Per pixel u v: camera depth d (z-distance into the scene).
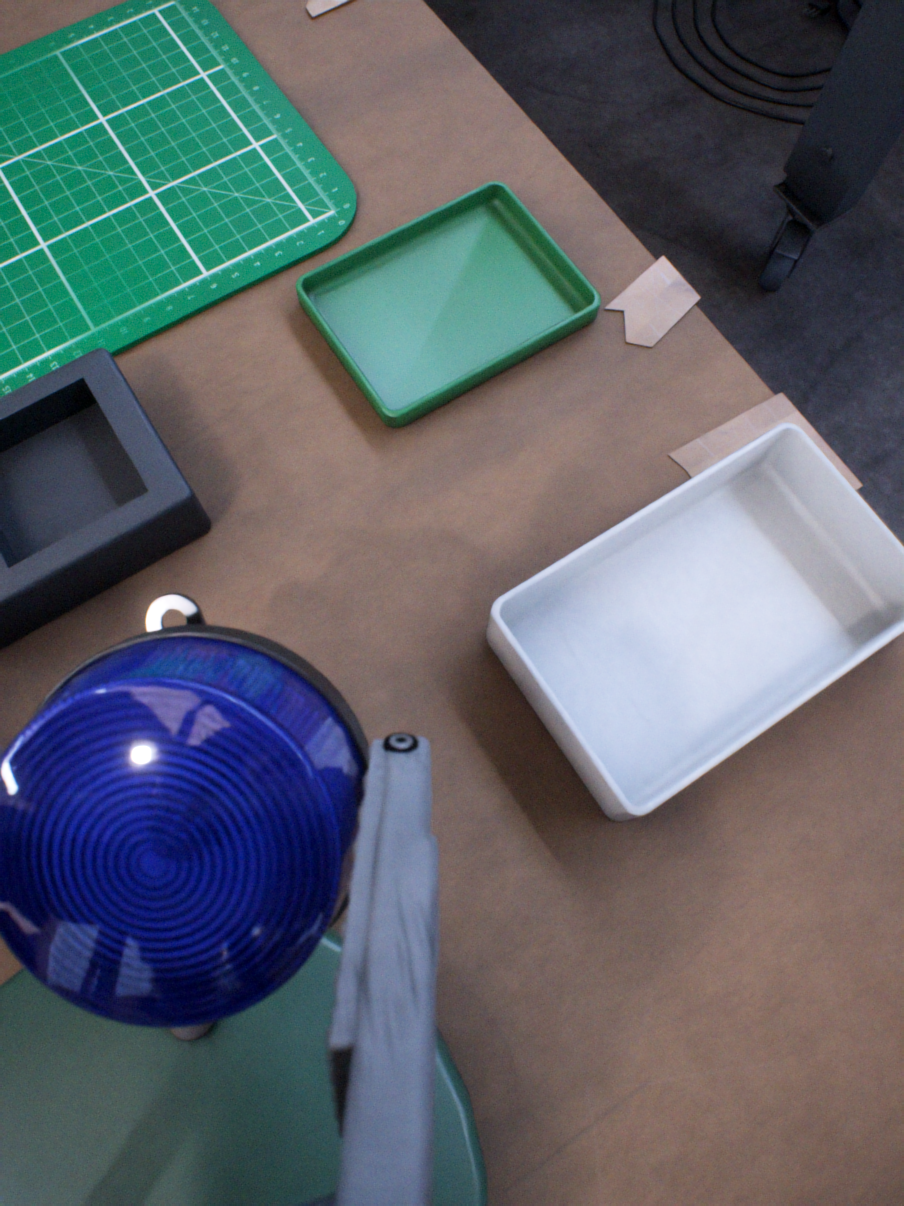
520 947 0.267
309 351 0.337
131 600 0.303
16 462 0.304
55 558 0.275
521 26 1.429
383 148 0.371
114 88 0.377
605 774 0.256
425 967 0.117
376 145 0.372
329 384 0.332
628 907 0.272
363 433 0.325
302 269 0.350
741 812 0.282
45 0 0.399
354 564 0.308
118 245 0.348
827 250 1.285
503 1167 0.248
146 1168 0.224
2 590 0.272
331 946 0.251
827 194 1.098
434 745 0.288
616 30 1.429
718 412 0.331
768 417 0.330
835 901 0.273
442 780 0.284
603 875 0.275
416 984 0.115
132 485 0.302
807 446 0.294
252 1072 0.234
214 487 0.317
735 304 1.250
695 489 0.294
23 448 0.306
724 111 1.373
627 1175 0.247
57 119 0.370
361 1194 0.091
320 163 0.364
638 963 0.266
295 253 0.348
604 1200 0.245
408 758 0.157
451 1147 0.234
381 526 0.313
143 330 0.335
